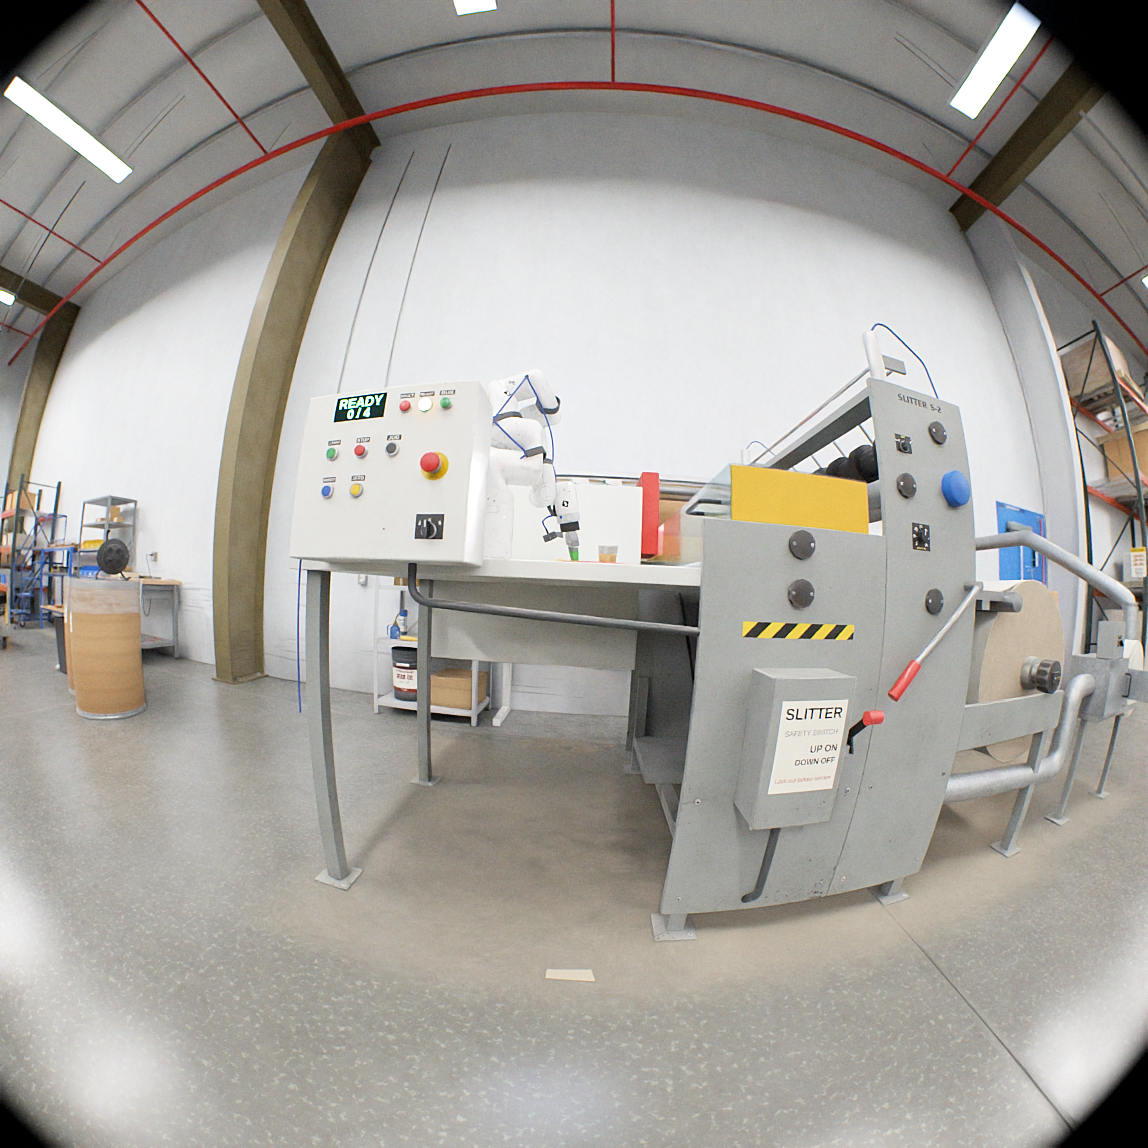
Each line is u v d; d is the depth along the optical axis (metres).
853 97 1.790
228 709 2.369
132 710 1.799
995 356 2.759
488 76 2.565
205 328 3.608
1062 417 2.191
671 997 0.671
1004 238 2.009
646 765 1.611
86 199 1.866
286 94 2.112
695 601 1.763
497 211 3.276
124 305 3.897
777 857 0.864
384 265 3.375
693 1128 0.300
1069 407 2.064
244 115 2.170
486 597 1.923
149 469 3.656
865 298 2.948
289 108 2.376
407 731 2.535
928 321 2.868
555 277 3.223
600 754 2.366
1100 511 2.534
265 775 1.609
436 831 1.429
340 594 3.376
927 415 0.825
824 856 0.851
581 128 3.198
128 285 3.922
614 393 3.182
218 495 2.916
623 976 0.757
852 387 2.991
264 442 3.330
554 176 3.226
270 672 3.448
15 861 0.379
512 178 3.266
